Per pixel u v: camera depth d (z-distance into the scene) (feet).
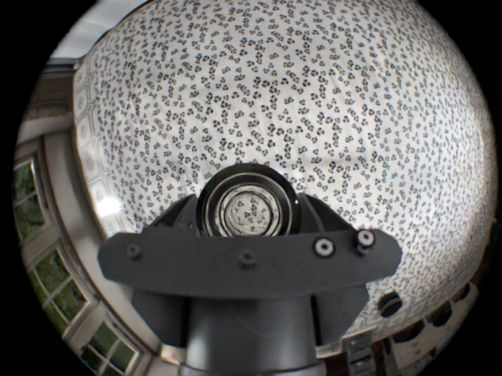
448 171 1.092
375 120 1.095
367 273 0.175
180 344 0.196
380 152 1.149
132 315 3.506
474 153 0.972
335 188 1.250
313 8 0.901
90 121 1.280
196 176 1.319
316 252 0.196
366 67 0.997
